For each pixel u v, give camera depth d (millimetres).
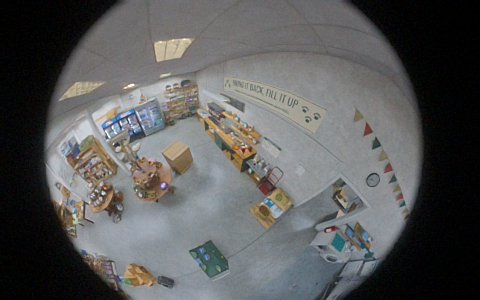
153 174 2205
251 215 2691
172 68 2581
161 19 246
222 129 4247
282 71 1641
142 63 1081
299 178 2346
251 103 2808
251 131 3120
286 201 2499
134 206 2277
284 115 2114
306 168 2085
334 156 1400
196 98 6258
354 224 910
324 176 1702
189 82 5372
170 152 3189
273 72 1815
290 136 2203
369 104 573
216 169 3887
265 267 1438
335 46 442
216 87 4006
